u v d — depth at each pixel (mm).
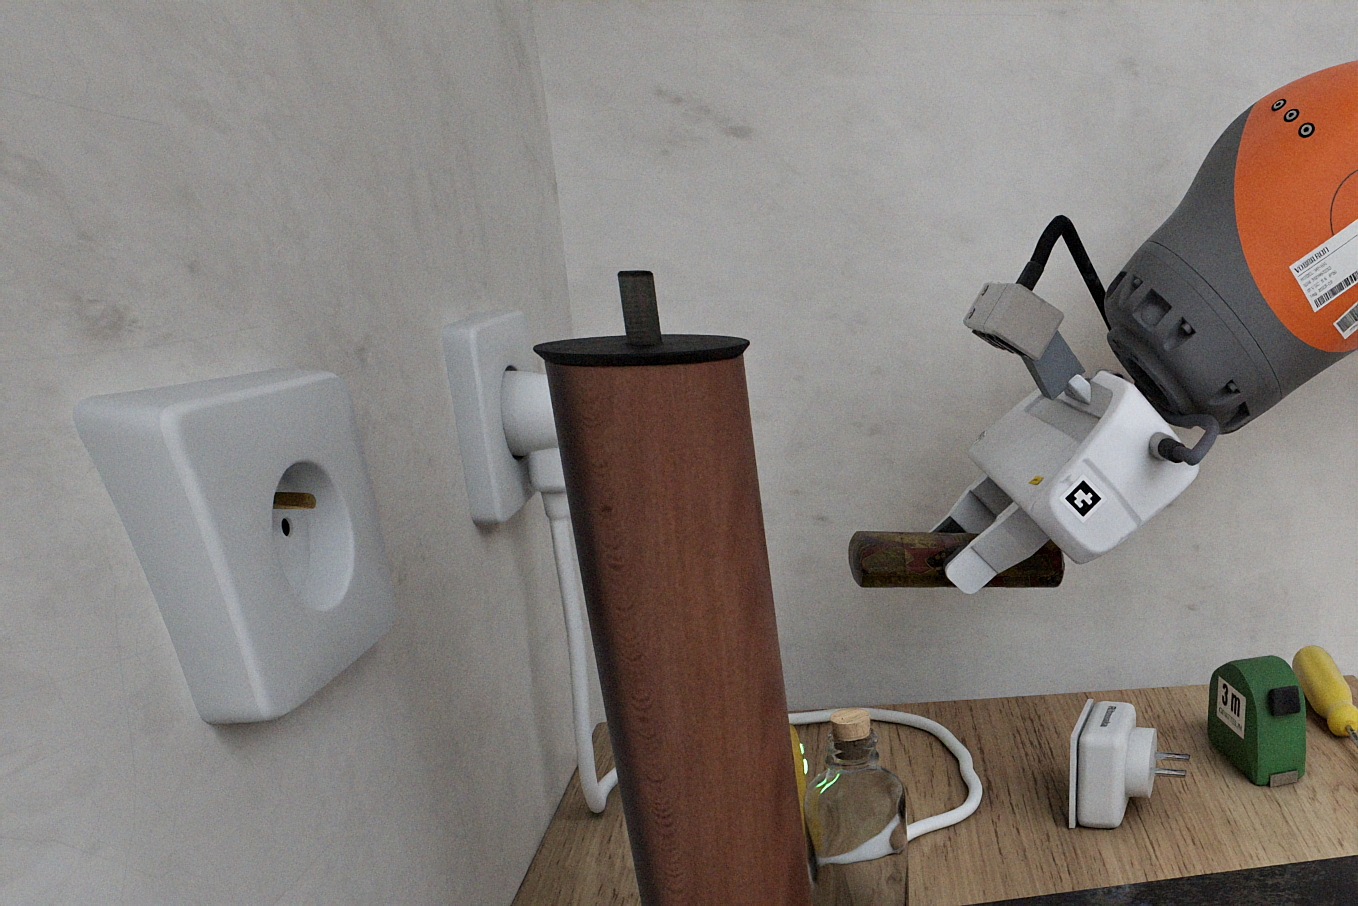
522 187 554
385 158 407
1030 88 682
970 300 710
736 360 352
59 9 294
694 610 353
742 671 369
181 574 280
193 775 289
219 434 284
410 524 406
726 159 640
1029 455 549
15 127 275
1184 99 715
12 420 257
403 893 388
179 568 280
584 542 344
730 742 371
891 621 759
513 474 488
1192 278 541
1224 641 851
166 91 313
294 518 328
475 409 454
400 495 399
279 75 356
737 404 353
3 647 251
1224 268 541
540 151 587
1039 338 515
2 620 251
